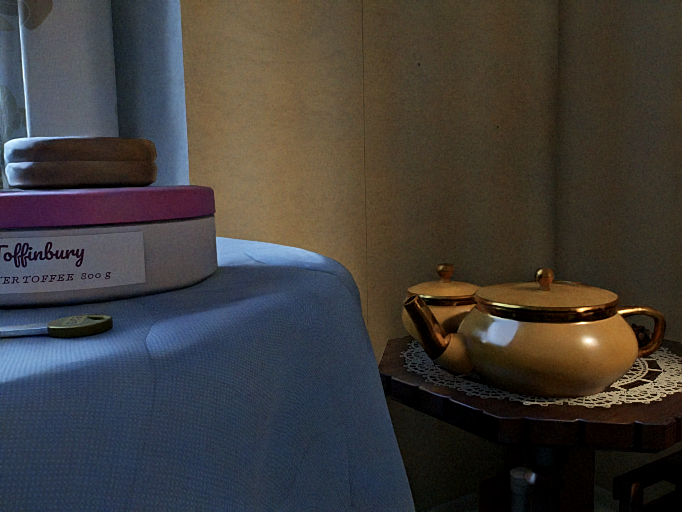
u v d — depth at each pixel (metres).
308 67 0.820
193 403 0.210
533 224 1.064
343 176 0.862
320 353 0.298
